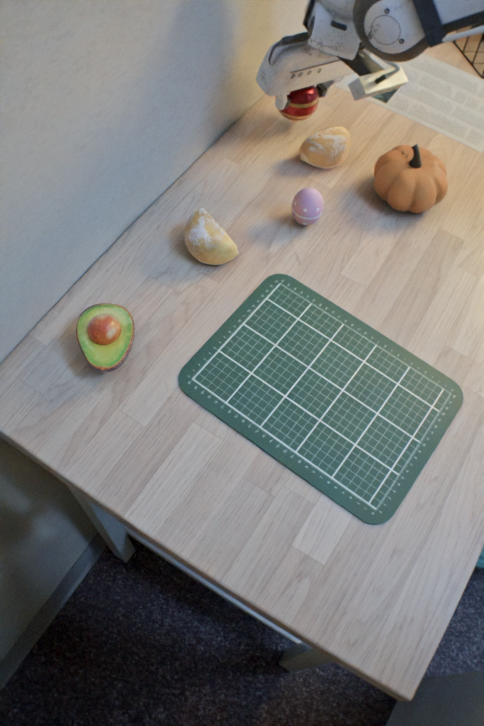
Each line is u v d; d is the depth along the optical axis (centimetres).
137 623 142.2
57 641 139.0
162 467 68.2
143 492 66.7
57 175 65.6
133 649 139.2
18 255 66.8
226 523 65.4
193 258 82.6
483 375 75.8
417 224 87.7
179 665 137.9
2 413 70.4
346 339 77.1
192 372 73.9
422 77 106.1
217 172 90.9
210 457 69.0
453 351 77.3
